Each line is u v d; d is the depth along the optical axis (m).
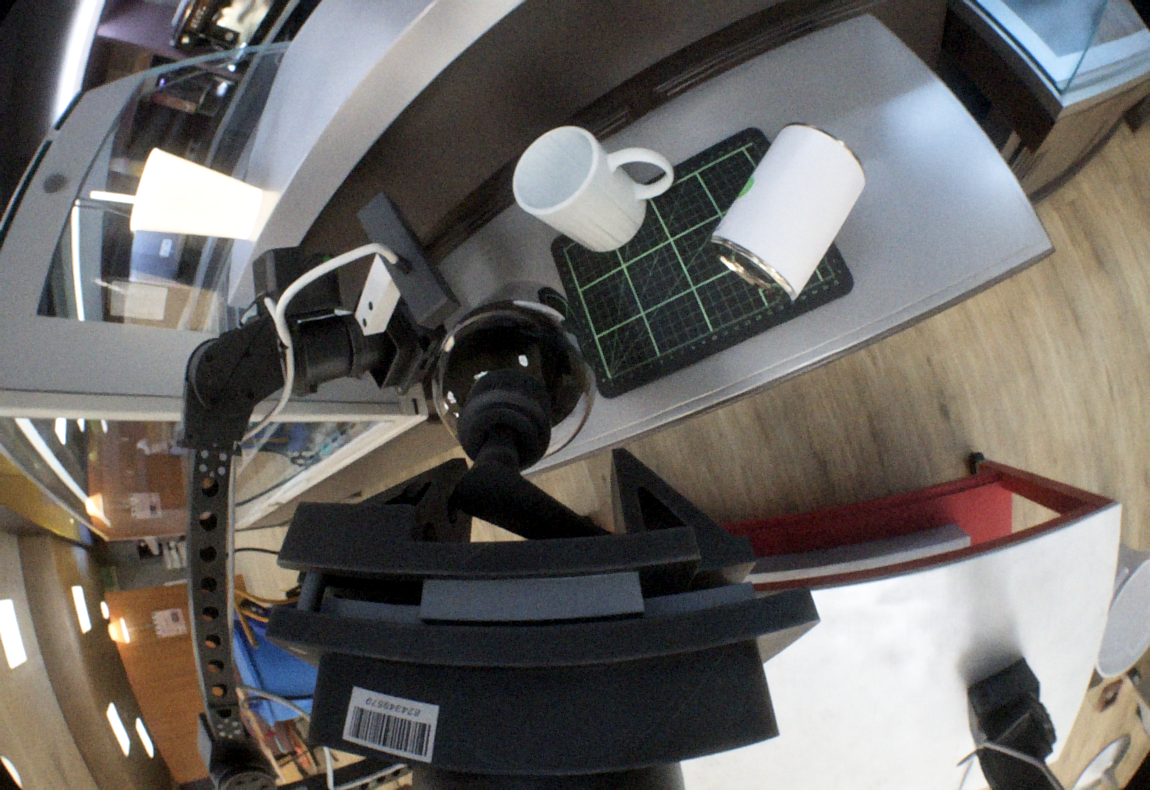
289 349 0.268
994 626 0.260
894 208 0.237
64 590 1.637
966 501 0.553
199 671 0.190
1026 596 0.239
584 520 0.103
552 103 0.329
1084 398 0.475
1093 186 0.375
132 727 2.003
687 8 0.242
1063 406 0.522
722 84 0.309
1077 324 0.487
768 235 0.226
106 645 2.532
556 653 0.056
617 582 0.068
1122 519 0.336
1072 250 0.475
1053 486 0.323
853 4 0.234
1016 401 0.618
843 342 0.267
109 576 3.775
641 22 0.254
